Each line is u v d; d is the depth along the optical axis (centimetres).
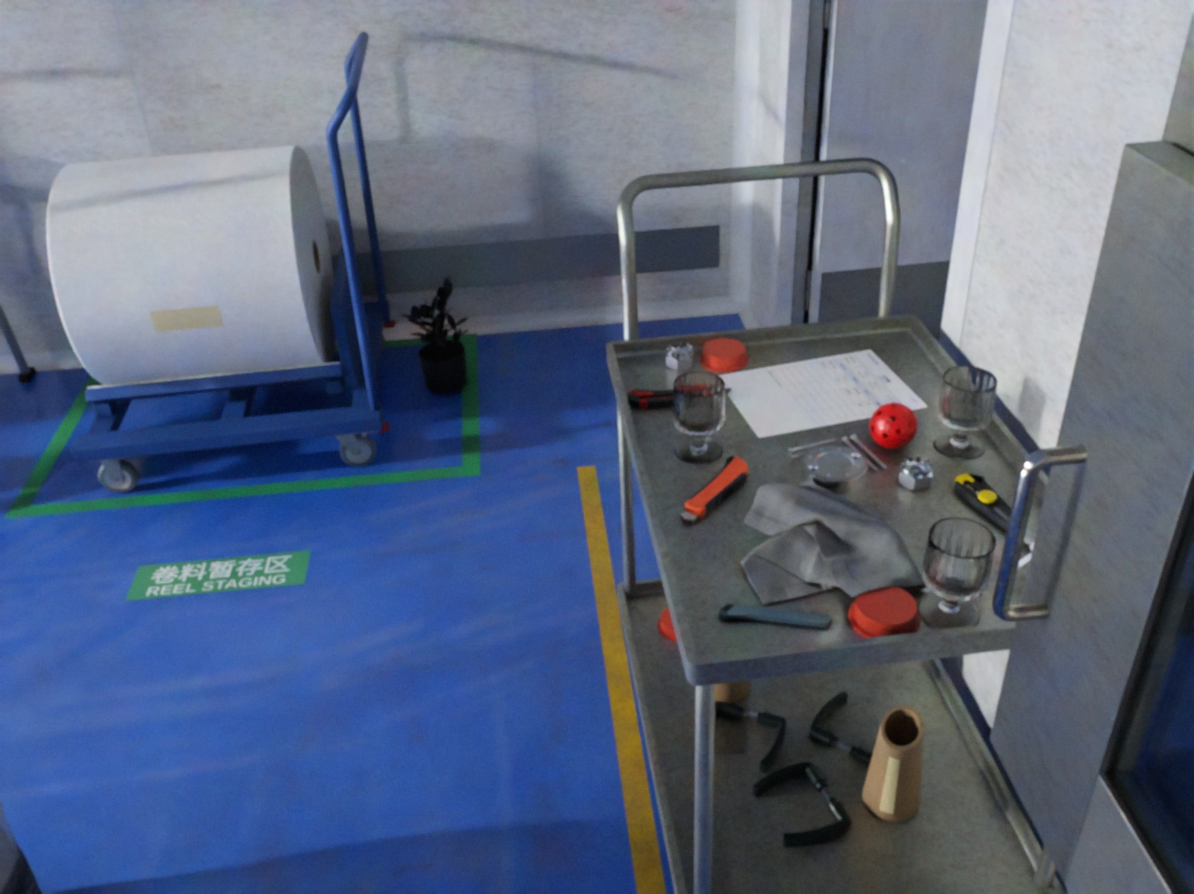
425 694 226.3
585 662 232.1
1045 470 162.4
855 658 130.1
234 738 218.3
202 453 308.2
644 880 187.2
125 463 289.0
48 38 303.1
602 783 205.1
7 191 325.0
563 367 341.5
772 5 299.4
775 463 166.2
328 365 295.8
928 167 307.9
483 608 248.0
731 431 174.3
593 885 187.0
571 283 359.7
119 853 196.5
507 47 316.7
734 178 190.5
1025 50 156.9
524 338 359.2
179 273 268.1
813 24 287.9
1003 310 171.8
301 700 226.3
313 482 293.4
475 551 265.6
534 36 315.8
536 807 201.1
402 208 340.0
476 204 341.7
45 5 298.5
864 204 311.4
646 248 355.2
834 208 310.9
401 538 271.2
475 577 257.3
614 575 255.8
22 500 292.1
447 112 325.2
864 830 177.3
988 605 137.6
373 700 225.5
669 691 204.9
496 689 226.6
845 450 164.3
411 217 341.9
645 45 320.3
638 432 175.3
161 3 301.1
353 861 193.0
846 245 317.8
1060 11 146.1
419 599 251.5
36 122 315.1
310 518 279.9
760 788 182.9
